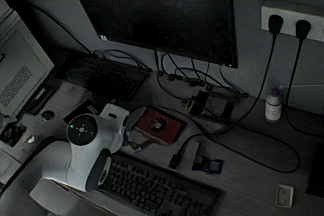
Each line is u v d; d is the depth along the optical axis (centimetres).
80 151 66.9
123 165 110.5
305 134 103.7
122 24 102.9
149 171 107.5
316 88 97.1
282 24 79.2
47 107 139.9
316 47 83.9
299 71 95.0
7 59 128.3
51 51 162.7
